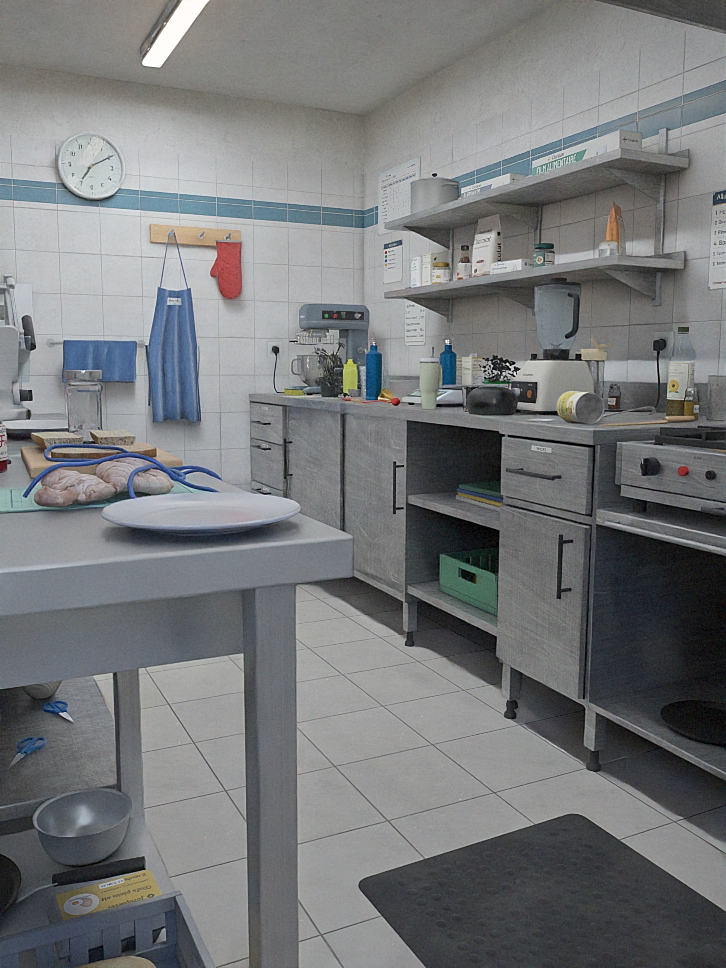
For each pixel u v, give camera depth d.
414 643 3.199
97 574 0.671
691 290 2.725
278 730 0.781
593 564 2.135
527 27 3.392
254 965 0.823
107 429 4.304
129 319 4.286
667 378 2.838
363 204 4.777
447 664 2.995
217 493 0.906
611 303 3.057
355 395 4.180
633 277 2.796
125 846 1.428
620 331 3.024
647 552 2.209
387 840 1.879
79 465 0.976
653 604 2.242
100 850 1.354
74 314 4.167
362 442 3.463
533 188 3.024
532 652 2.348
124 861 1.292
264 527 0.805
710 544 1.796
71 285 4.144
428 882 1.712
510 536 2.412
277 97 4.399
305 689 2.759
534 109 3.383
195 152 4.330
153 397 4.311
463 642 3.234
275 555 0.737
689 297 2.734
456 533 3.224
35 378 4.123
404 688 2.771
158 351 4.289
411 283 4.000
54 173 4.048
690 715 2.084
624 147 2.720
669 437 2.013
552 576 2.251
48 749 1.744
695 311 2.716
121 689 1.483
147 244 4.281
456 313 3.984
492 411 2.655
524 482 2.339
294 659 0.780
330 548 0.760
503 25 3.448
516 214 3.344
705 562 2.311
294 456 4.101
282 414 4.148
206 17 3.377
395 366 4.553
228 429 4.587
